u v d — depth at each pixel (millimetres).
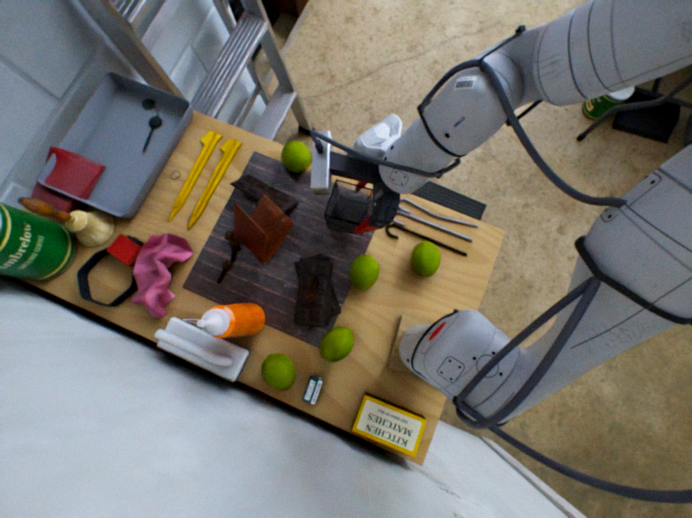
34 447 282
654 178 216
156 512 269
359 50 1725
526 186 1561
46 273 662
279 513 334
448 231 690
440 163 406
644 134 1600
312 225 701
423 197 1556
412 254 645
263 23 1030
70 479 265
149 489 291
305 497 383
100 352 544
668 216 199
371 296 671
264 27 1032
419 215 703
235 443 437
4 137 681
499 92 286
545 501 816
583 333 252
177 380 567
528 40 297
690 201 192
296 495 379
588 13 235
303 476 428
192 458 363
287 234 698
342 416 627
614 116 1624
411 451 580
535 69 268
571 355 263
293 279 679
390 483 524
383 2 1782
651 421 1351
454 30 1739
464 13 1759
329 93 1678
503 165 1584
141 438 359
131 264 665
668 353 1402
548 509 759
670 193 201
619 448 1333
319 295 641
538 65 265
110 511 251
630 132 1604
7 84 653
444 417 1368
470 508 564
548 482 1314
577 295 232
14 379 366
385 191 509
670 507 1289
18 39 642
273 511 333
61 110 762
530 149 275
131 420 386
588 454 1331
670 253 199
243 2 998
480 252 684
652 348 1407
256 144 742
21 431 294
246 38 1016
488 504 621
